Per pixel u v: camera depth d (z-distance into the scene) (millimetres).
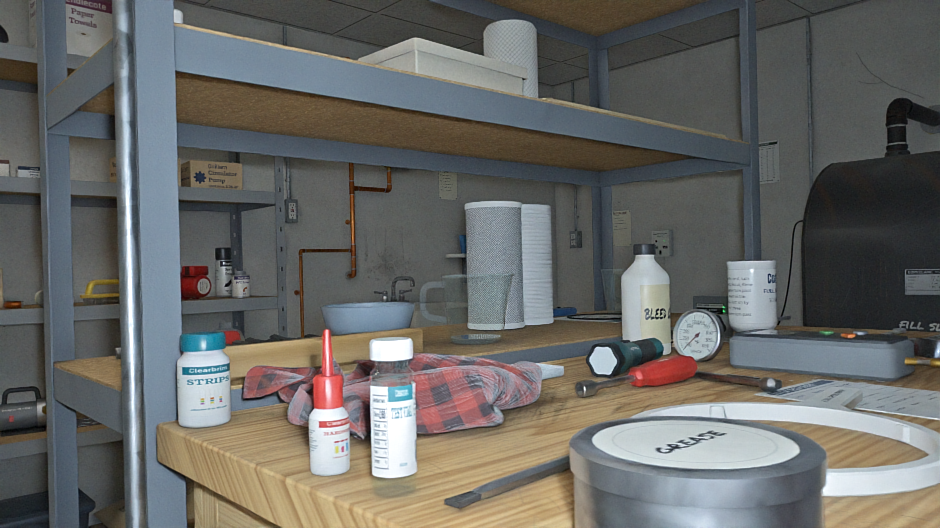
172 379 718
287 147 1281
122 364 644
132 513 642
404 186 3671
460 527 384
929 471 431
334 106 1066
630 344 943
